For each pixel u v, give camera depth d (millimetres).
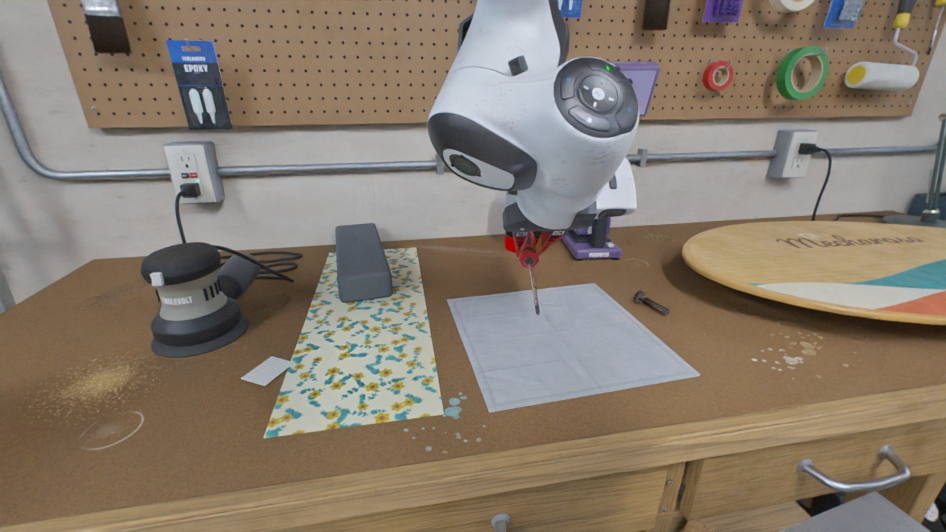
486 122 349
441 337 628
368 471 411
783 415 480
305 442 443
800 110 1068
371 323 662
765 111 1051
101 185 865
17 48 761
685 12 928
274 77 830
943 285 651
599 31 910
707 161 1100
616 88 324
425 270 855
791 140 1069
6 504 378
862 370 556
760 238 850
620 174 466
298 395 509
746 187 1151
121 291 767
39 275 906
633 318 676
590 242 908
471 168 386
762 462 528
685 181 1110
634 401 501
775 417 477
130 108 805
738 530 829
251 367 561
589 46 917
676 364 565
